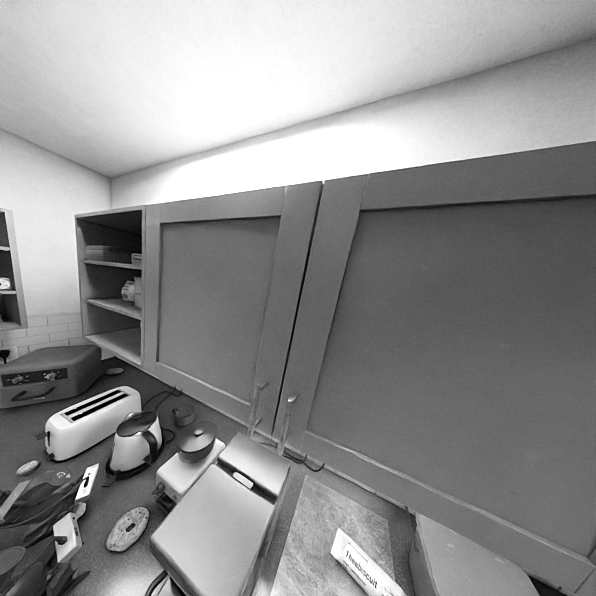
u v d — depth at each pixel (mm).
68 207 996
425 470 270
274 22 369
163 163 896
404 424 275
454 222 224
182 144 752
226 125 634
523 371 213
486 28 346
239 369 409
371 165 522
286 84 482
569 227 186
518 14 326
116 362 1290
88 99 591
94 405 715
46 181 911
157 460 659
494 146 415
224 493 385
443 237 230
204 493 382
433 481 267
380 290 267
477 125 423
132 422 631
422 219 237
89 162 965
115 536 451
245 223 355
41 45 454
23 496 396
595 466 198
